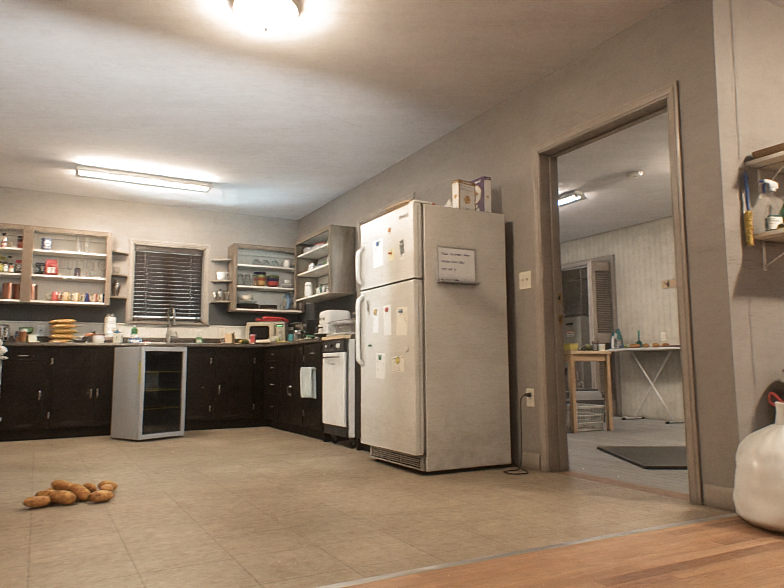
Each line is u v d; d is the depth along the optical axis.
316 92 4.385
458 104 4.600
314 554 2.256
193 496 3.294
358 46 3.764
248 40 3.693
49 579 2.039
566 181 6.230
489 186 4.423
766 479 2.560
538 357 4.073
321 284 6.762
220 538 2.482
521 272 4.272
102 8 3.376
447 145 5.157
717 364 3.021
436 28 3.572
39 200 6.788
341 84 4.264
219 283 7.603
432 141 5.348
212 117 4.816
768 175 3.230
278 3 3.191
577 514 2.840
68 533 2.598
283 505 3.054
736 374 2.957
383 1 3.308
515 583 1.948
